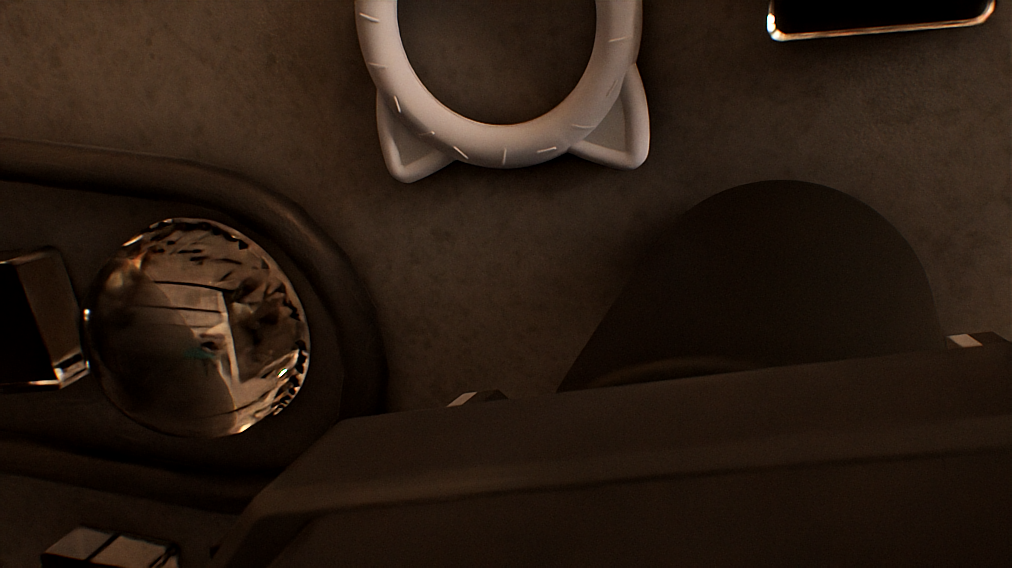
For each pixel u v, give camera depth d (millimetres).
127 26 314
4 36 330
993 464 85
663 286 187
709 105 265
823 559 75
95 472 364
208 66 310
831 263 191
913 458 89
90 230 348
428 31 283
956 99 245
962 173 251
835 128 257
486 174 293
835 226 215
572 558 82
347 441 117
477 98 285
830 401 100
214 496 352
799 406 100
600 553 82
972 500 80
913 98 248
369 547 92
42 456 370
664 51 263
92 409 379
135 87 321
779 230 206
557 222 291
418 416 122
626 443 99
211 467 370
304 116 305
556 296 300
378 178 305
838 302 173
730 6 254
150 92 320
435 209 302
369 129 300
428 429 116
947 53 242
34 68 331
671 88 266
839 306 172
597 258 291
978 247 256
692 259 197
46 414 387
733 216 221
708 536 82
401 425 119
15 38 329
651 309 176
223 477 355
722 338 154
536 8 270
